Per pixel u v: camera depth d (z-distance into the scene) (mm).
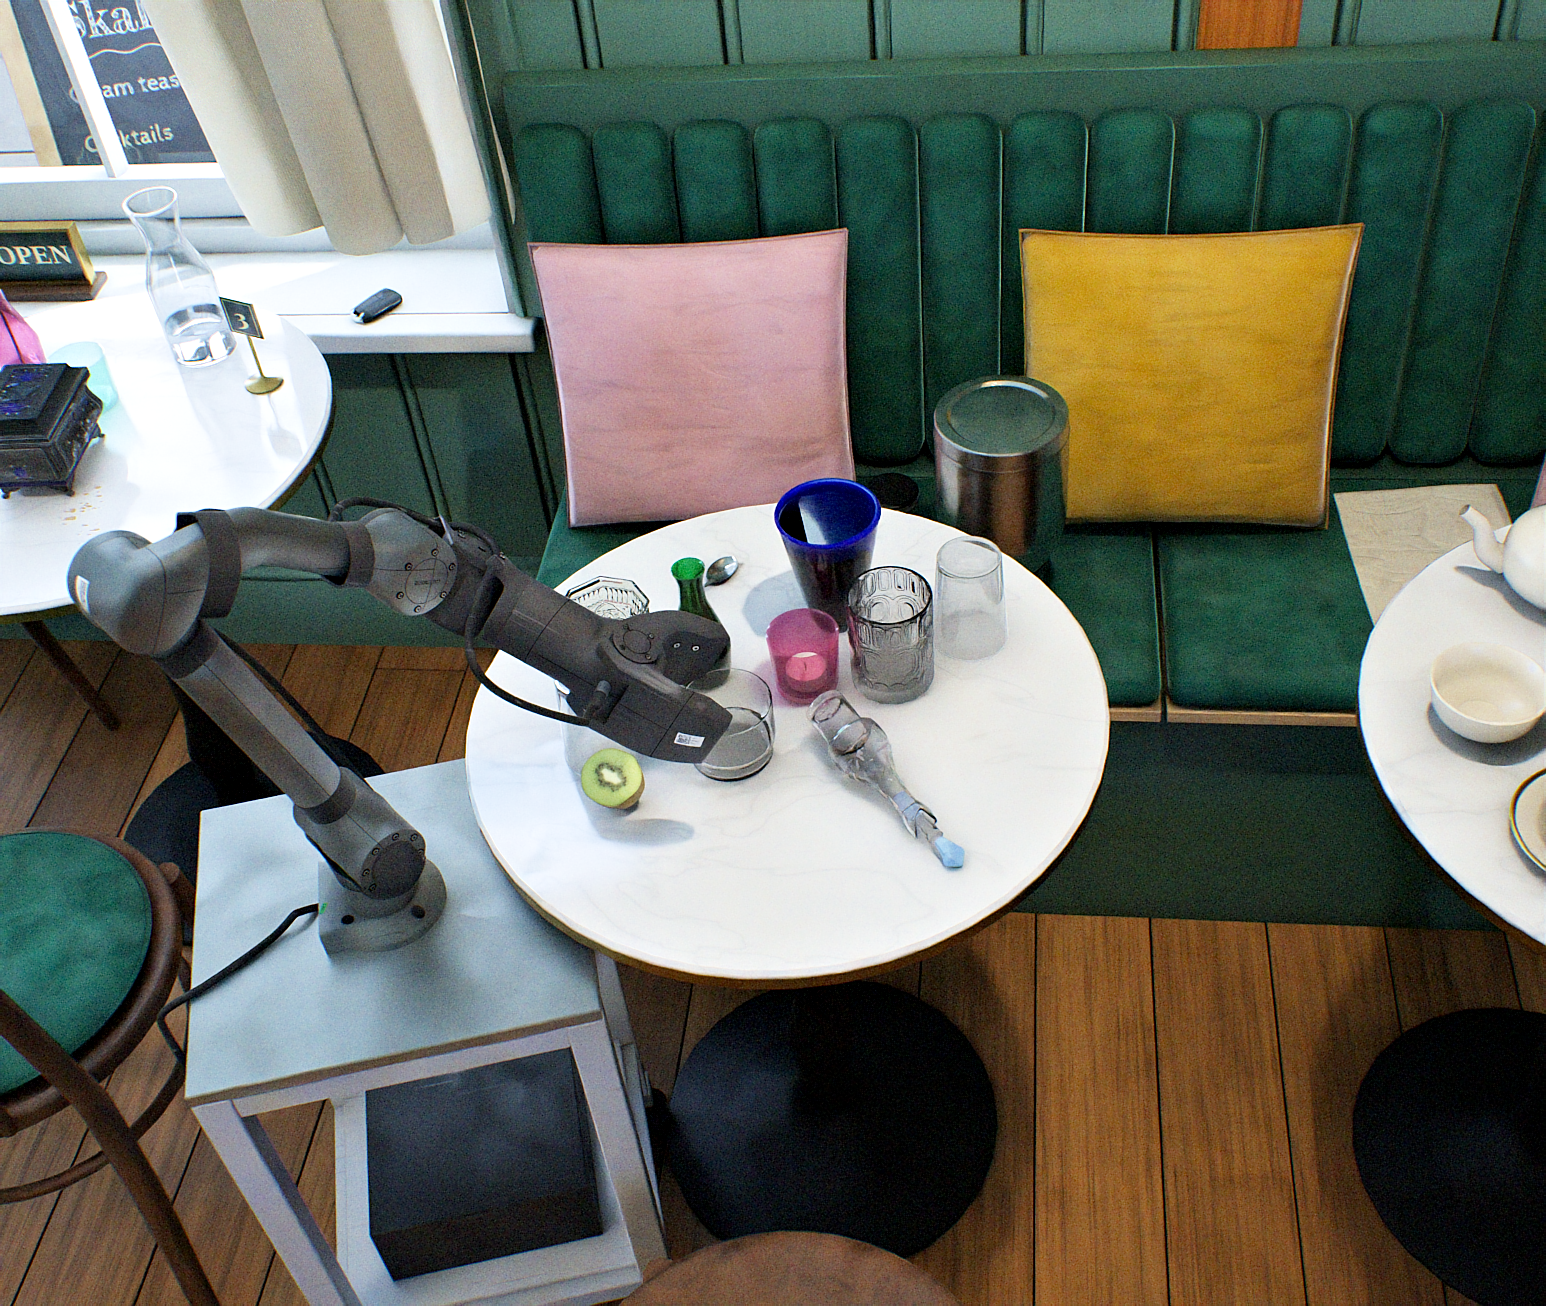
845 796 1538
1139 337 1990
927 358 2207
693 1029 2251
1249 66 1929
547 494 2581
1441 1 1919
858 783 1548
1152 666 2005
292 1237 1612
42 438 1882
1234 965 2248
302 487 2625
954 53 2026
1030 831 1492
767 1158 2071
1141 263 1971
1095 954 2279
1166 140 1977
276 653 2834
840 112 2024
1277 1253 1971
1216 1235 1992
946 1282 1981
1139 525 2178
